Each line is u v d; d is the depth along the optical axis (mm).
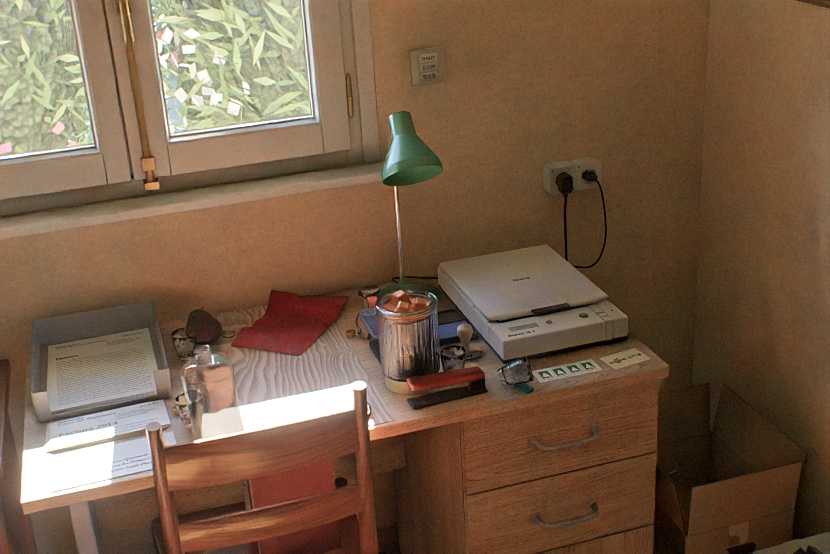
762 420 2558
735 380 2761
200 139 2327
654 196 2733
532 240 2675
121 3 2121
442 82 2450
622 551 2290
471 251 2635
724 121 2608
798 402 2509
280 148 2384
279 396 2100
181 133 2334
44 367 2265
